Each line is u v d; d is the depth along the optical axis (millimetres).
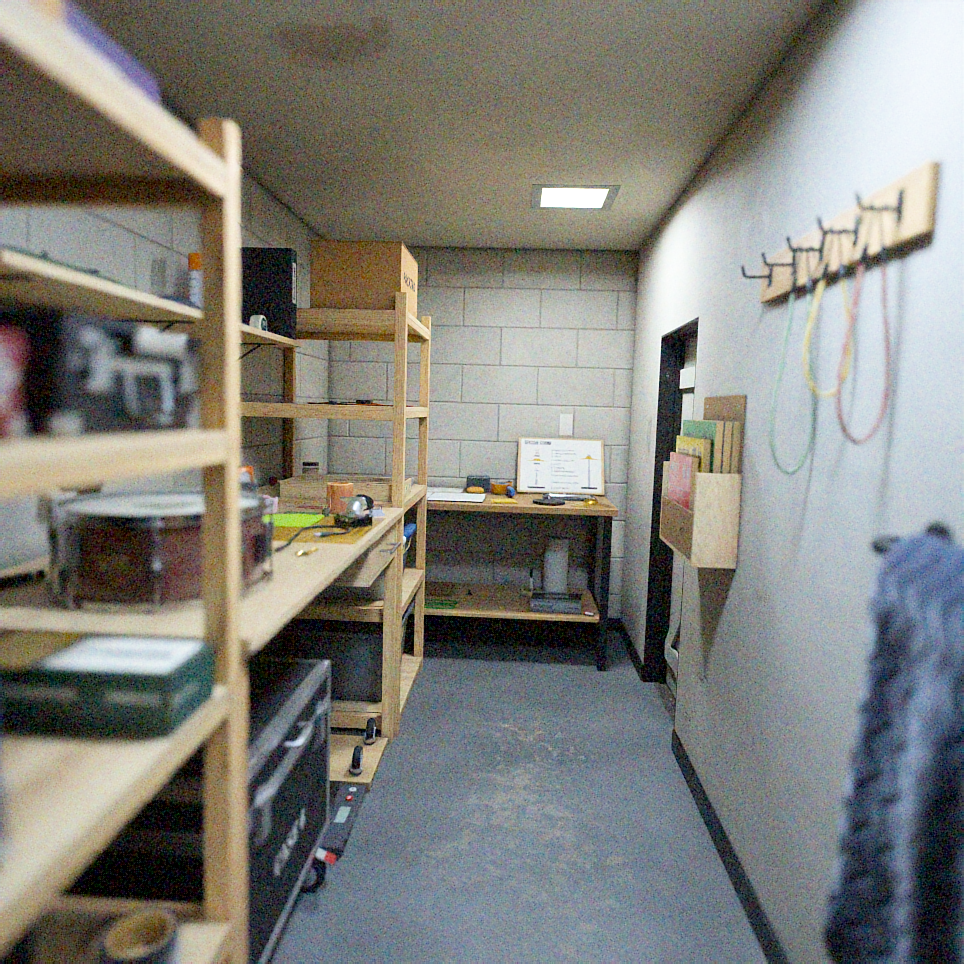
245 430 2660
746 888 1686
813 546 1395
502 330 3721
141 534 1143
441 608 3321
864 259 1084
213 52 1706
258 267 2296
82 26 749
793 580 1489
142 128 720
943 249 998
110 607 1145
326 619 2514
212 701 940
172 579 1166
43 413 673
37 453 578
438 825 2006
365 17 1531
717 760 1979
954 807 699
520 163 2409
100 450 665
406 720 2670
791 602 1495
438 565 3860
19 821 663
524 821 2038
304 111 2035
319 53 1695
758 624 1690
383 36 1608
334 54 1698
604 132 2120
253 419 2736
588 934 1605
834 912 947
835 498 1307
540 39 1600
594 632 3806
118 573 1145
